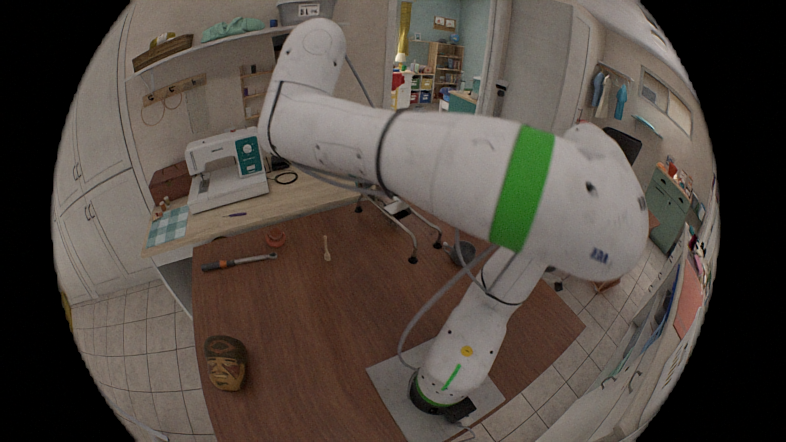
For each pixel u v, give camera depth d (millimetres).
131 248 1313
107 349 913
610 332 1407
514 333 746
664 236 1987
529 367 649
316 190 1266
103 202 1017
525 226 207
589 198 173
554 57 1461
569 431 631
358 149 294
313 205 1177
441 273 935
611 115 2764
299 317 768
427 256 995
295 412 539
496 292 508
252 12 991
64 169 569
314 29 324
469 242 968
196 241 976
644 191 2548
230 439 429
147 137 1063
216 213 1099
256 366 624
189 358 1187
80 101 472
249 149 1102
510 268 474
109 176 977
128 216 1200
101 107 708
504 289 493
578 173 180
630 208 156
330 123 308
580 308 1616
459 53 4824
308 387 601
